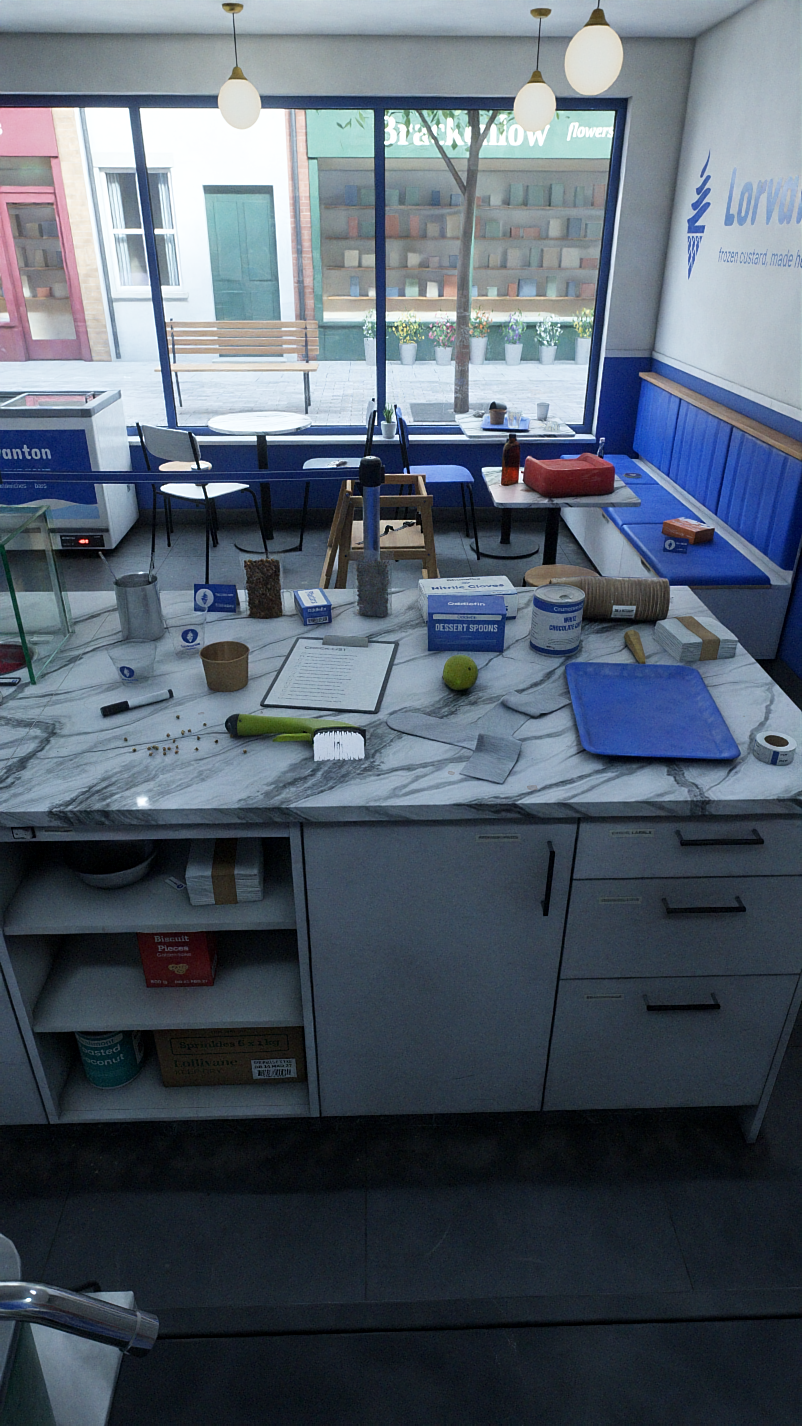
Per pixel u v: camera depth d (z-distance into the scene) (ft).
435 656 5.915
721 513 13.331
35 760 4.739
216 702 5.329
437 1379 1.722
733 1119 6.110
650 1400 1.691
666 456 15.761
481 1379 1.722
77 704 5.304
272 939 5.857
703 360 14.663
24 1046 5.273
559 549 17.212
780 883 4.805
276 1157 5.863
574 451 18.197
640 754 4.679
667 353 16.426
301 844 4.576
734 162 13.321
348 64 14.848
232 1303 5.062
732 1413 1.673
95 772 4.634
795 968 5.136
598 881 4.757
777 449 11.495
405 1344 1.776
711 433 13.655
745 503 12.447
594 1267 5.241
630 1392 1.703
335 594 6.932
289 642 6.115
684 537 12.708
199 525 18.599
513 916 4.865
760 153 12.439
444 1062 5.451
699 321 14.817
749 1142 5.952
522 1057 5.450
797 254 11.404
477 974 5.080
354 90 15.030
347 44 14.712
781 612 11.746
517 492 11.804
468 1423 1.658
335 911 4.806
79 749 4.841
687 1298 1.863
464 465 18.270
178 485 15.738
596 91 9.995
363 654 5.907
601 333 17.386
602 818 4.545
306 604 6.352
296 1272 5.214
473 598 6.066
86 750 4.831
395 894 4.759
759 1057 5.520
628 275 16.586
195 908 4.960
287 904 4.991
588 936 4.957
